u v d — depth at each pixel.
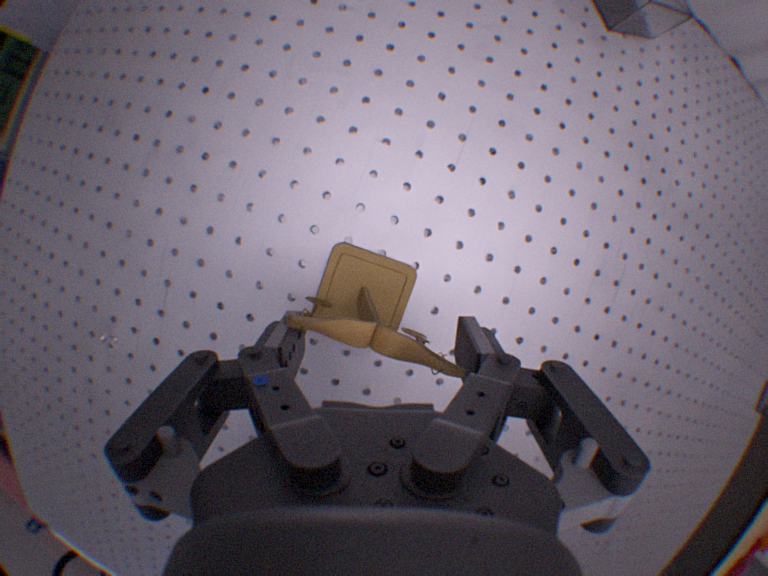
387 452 0.077
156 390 0.088
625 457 0.066
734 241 0.286
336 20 0.227
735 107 0.262
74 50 0.198
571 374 0.107
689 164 0.266
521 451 0.292
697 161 0.267
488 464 0.073
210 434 0.101
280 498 0.062
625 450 0.070
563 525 0.065
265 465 0.070
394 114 0.242
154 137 0.228
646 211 0.269
